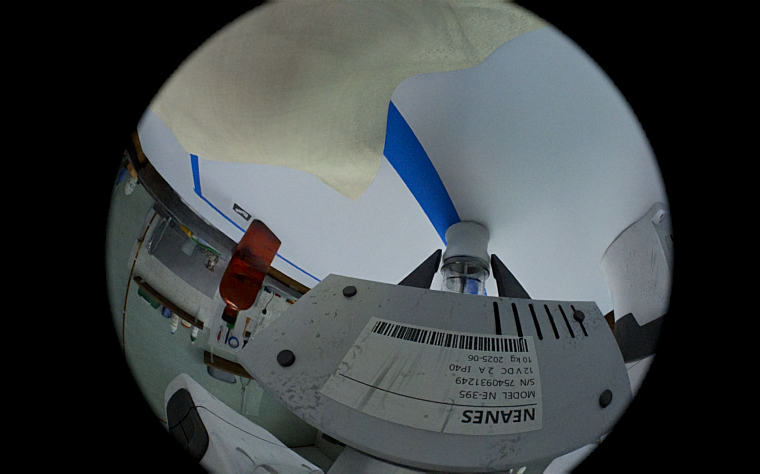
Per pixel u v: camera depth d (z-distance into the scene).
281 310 1.557
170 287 0.632
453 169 0.121
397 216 0.191
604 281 0.142
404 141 0.112
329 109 0.059
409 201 0.167
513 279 0.111
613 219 0.071
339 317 0.061
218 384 0.794
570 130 0.050
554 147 0.068
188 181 0.217
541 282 0.216
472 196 0.138
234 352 1.044
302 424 1.379
